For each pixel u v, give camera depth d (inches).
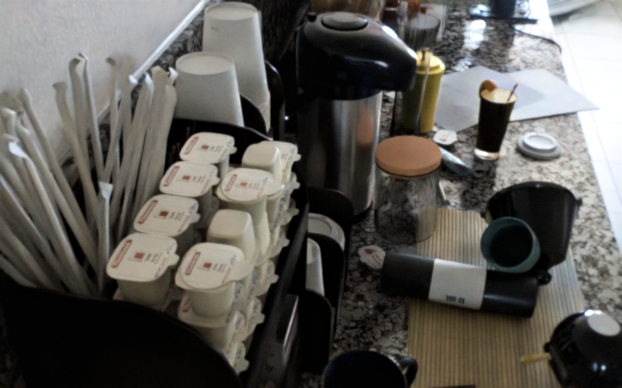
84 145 23.17
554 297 39.61
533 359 33.25
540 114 58.17
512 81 63.43
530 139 53.93
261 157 23.96
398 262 38.48
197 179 22.76
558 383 34.45
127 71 23.01
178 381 20.29
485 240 37.99
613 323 32.62
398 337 37.05
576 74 152.35
